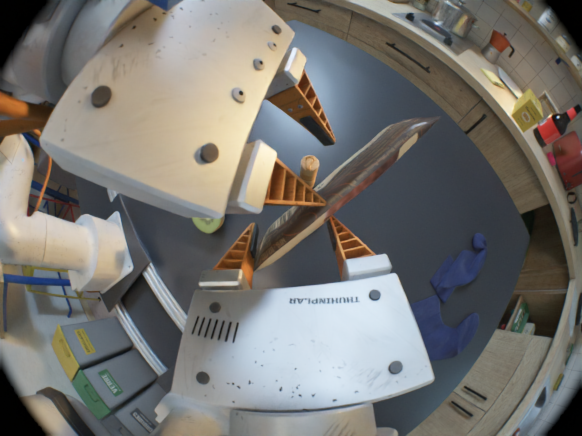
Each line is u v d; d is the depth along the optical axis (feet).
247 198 0.231
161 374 0.795
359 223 1.089
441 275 1.017
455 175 1.184
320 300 0.301
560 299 0.925
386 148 0.401
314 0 1.754
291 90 0.320
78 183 1.127
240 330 0.266
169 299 0.916
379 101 1.304
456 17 1.112
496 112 1.197
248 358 0.230
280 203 0.296
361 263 0.362
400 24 1.313
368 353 0.220
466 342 0.900
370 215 1.100
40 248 0.337
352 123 1.240
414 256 1.051
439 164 1.197
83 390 1.105
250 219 1.083
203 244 1.047
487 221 1.111
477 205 1.137
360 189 0.424
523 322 1.671
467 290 0.997
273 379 0.204
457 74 1.372
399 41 1.607
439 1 1.108
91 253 0.676
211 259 1.030
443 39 1.293
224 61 0.178
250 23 0.195
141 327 0.911
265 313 0.290
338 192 0.433
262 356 0.232
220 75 0.178
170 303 0.902
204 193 0.180
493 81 1.159
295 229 0.464
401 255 1.052
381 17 1.386
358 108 1.275
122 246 0.902
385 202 1.119
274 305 0.301
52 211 3.248
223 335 0.259
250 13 0.190
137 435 1.122
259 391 0.190
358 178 0.417
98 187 1.117
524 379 0.706
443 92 1.722
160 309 0.950
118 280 0.877
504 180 1.679
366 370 0.201
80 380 1.164
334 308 0.286
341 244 0.440
